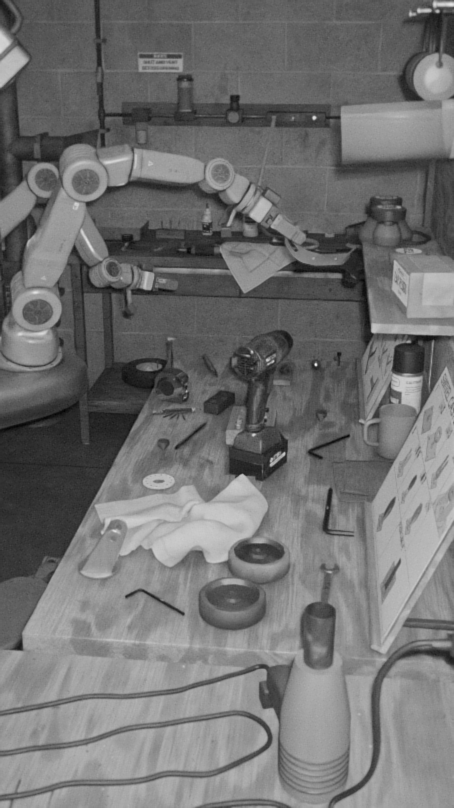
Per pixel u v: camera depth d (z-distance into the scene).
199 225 4.343
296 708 1.014
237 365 1.750
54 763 1.106
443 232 1.853
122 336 4.586
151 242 4.073
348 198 4.223
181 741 1.141
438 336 1.961
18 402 2.051
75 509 3.609
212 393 2.271
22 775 1.088
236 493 1.689
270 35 4.011
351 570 1.513
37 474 3.899
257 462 1.805
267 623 1.374
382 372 2.118
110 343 4.517
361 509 1.710
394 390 1.972
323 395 2.261
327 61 4.023
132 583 1.474
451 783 1.078
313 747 1.015
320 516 1.684
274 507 1.716
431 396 1.602
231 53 4.055
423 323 1.381
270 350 1.760
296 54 4.027
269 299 4.434
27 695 1.221
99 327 4.583
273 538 1.609
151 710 1.194
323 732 1.009
